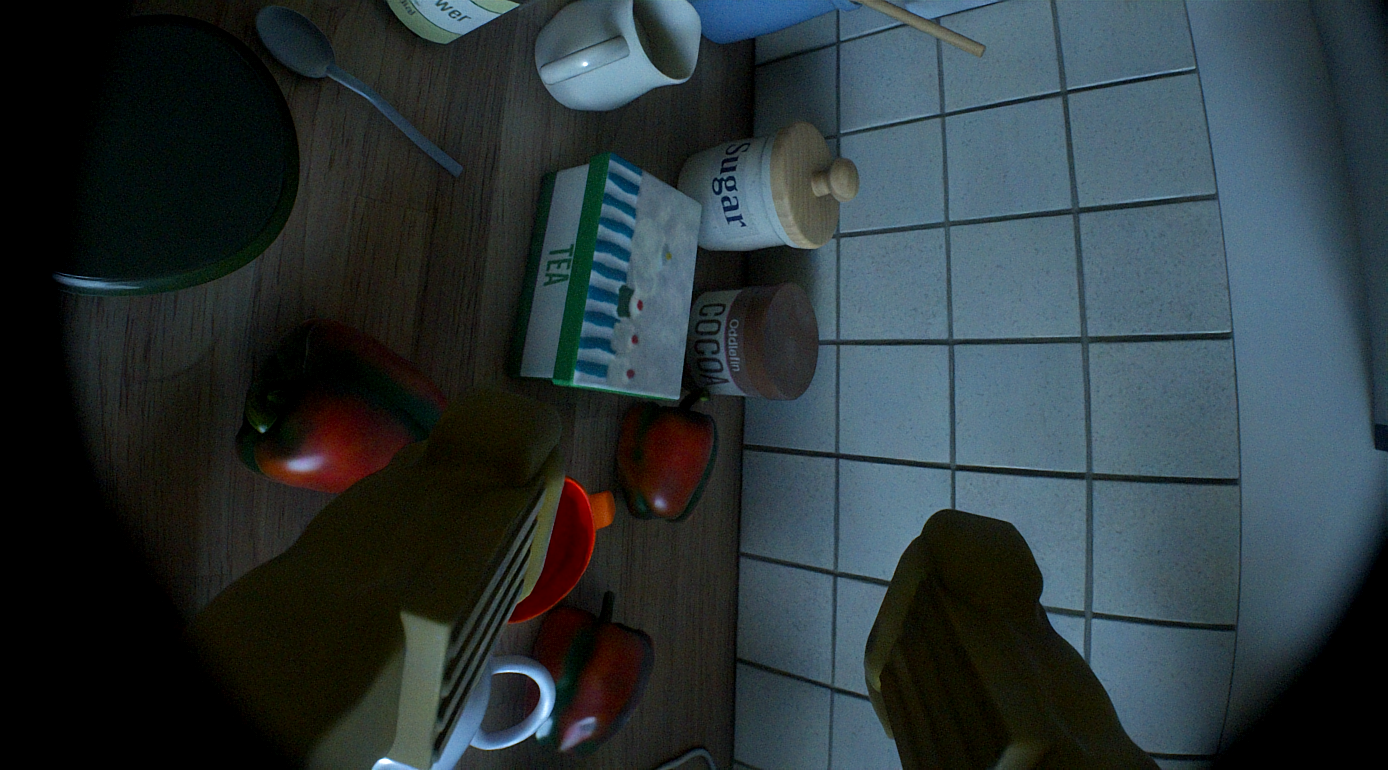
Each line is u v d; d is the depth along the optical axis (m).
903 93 0.569
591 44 0.386
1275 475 0.372
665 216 0.418
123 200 0.186
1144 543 0.403
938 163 0.539
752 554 0.575
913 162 0.552
